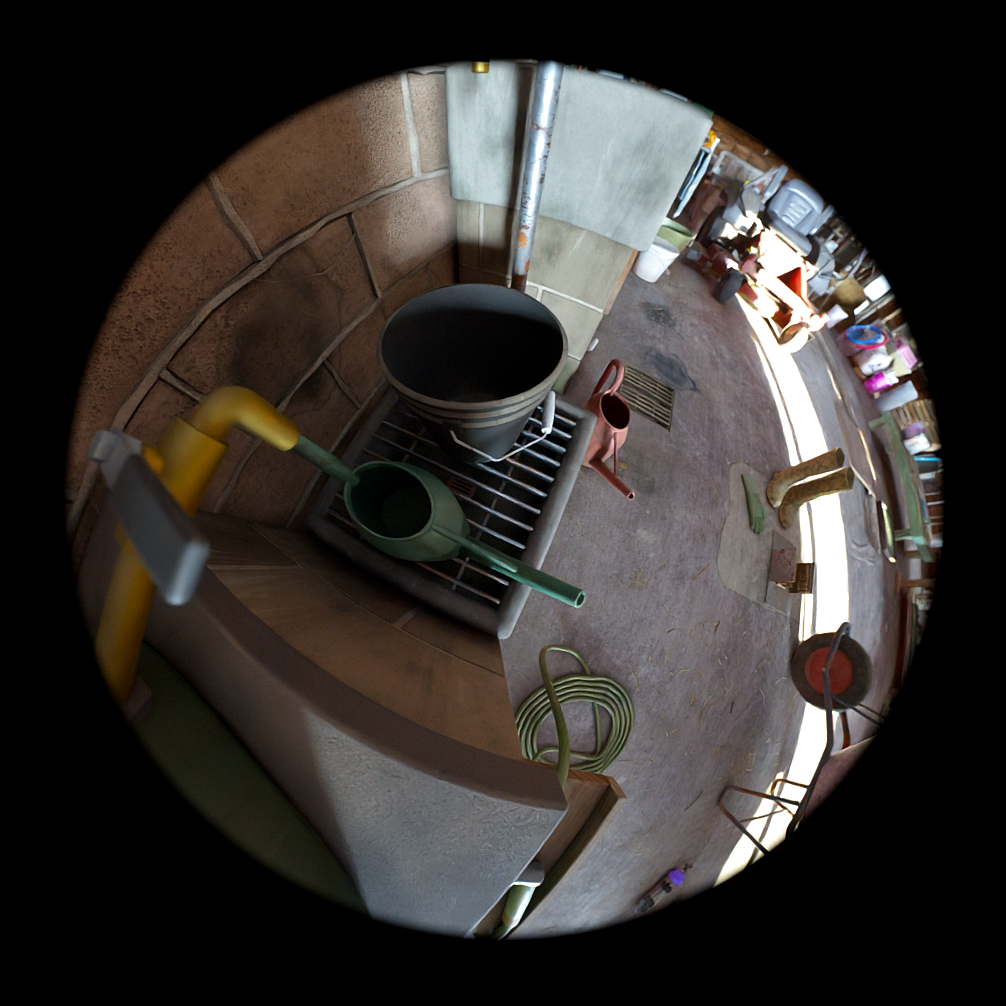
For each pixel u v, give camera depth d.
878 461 1.328
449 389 0.539
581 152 0.230
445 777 0.108
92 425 0.091
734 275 1.187
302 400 0.399
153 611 0.103
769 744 0.613
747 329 1.380
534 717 0.639
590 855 0.475
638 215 0.299
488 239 0.478
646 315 1.189
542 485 0.725
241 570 0.210
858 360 1.803
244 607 0.150
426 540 0.304
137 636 0.052
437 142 0.257
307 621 0.215
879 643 0.776
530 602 0.746
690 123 0.124
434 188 0.344
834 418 1.300
